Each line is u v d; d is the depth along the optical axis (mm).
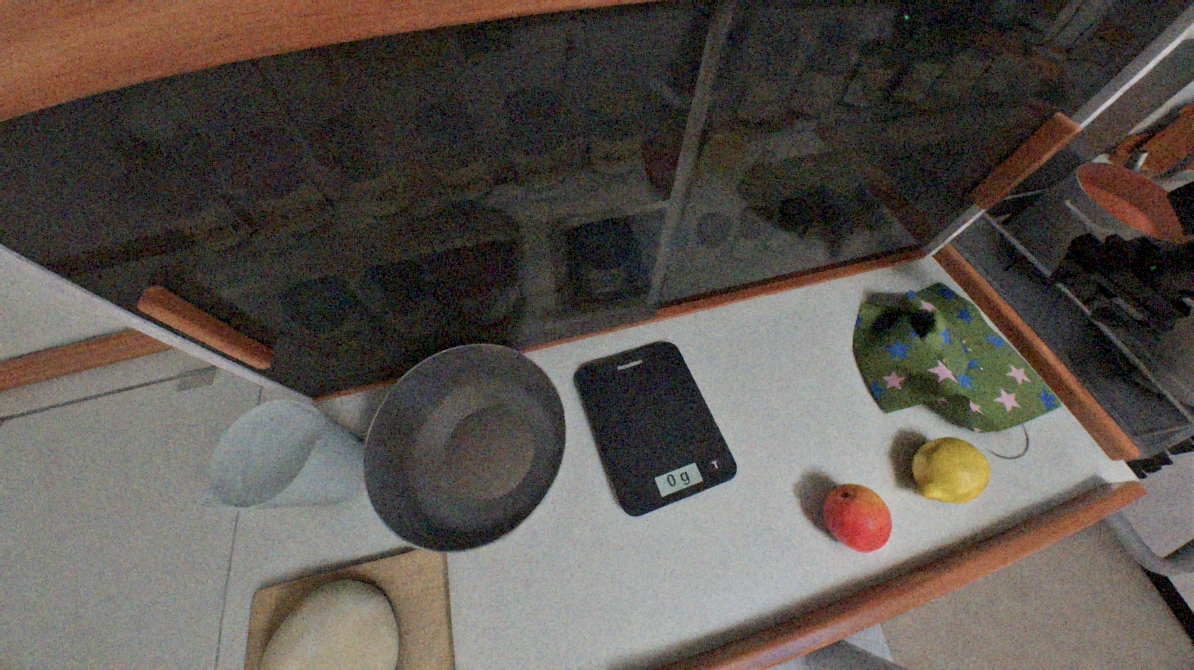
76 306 481
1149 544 1058
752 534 451
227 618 401
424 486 455
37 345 515
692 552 442
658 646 395
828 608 401
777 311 621
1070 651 1023
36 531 439
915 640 1057
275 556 436
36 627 383
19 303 446
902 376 510
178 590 414
